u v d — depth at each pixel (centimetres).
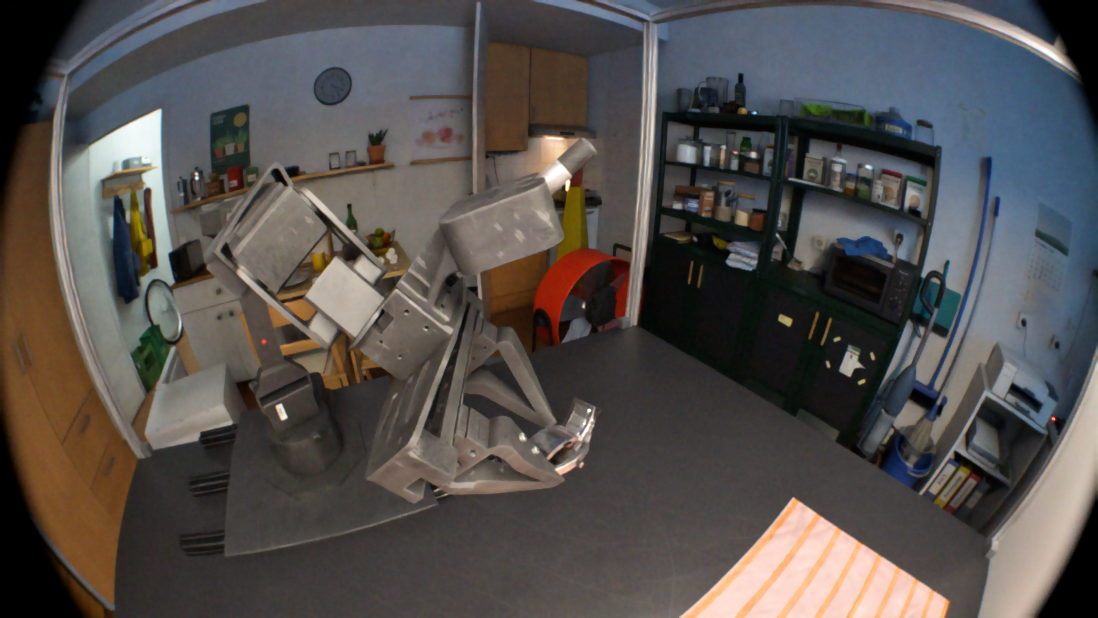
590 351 94.1
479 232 13.4
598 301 192.4
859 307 124.8
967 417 74.8
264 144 152.3
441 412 15.2
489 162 299.0
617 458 60.2
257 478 41.8
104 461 51.1
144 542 19.7
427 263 16.0
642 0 182.8
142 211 159.6
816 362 144.3
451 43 189.9
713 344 201.2
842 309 128.8
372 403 65.0
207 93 113.1
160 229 198.1
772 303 162.2
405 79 185.9
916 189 99.4
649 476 56.0
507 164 308.7
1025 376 45.6
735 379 190.4
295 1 94.4
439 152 218.2
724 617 30.9
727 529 44.5
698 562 39.9
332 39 147.8
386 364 17.0
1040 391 36.4
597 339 100.0
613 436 65.4
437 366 14.8
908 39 75.6
